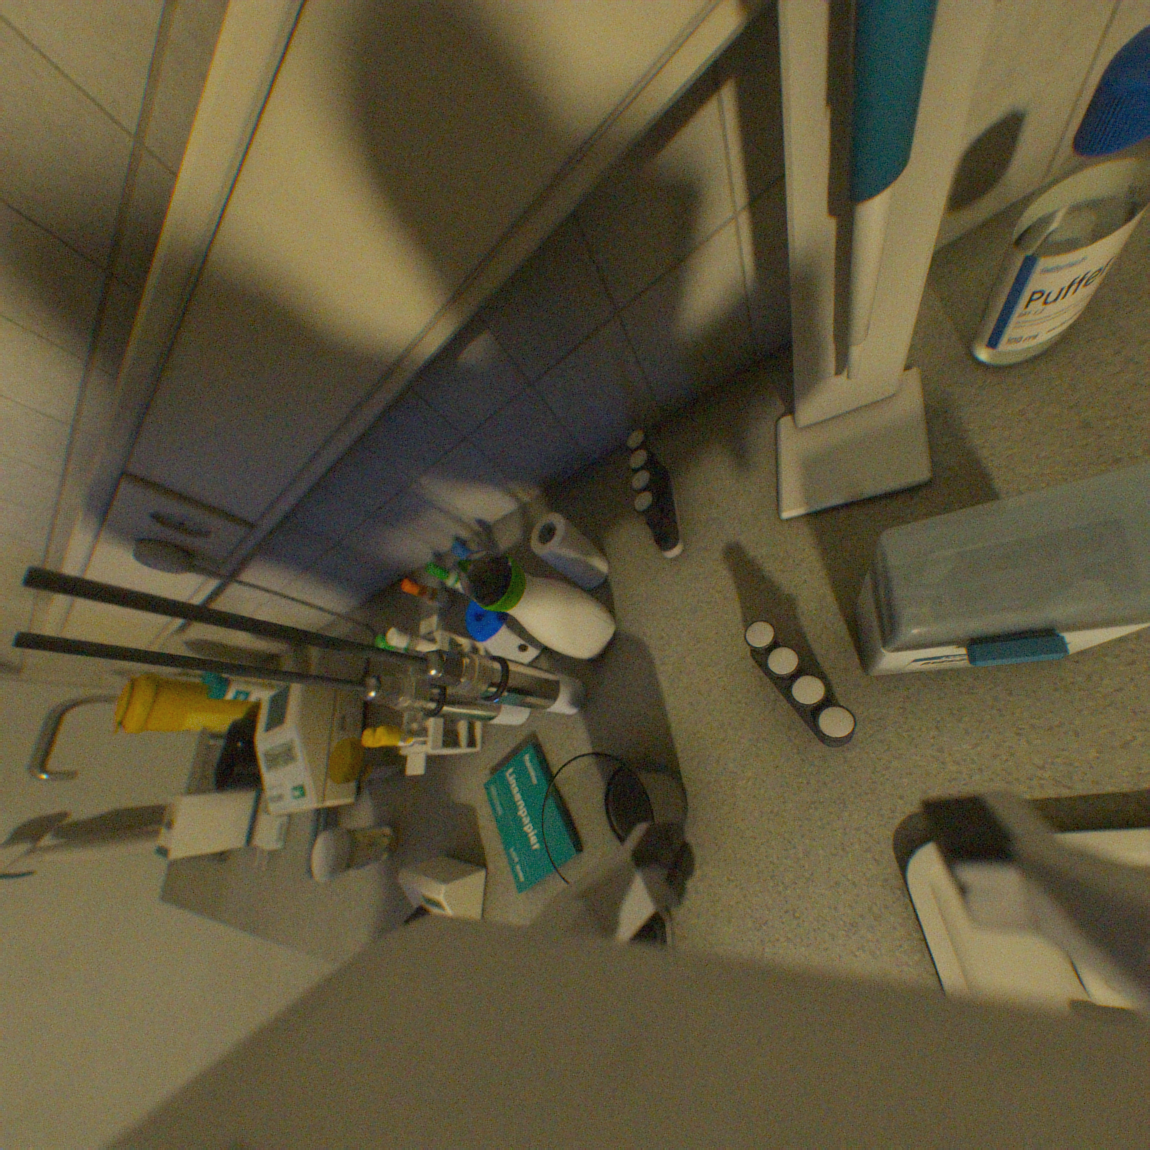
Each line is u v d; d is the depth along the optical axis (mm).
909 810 204
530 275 246
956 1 115
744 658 270
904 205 158
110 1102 817
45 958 785
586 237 231
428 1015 55
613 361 303
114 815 898
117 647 159
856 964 203
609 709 324
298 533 460
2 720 797
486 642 345
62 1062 779
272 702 527
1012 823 55
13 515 390
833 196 157
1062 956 165
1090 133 145
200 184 168
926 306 252
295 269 198
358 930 455
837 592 246
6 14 151
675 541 296
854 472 248
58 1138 759
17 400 287
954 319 242
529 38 143
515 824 338
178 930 948
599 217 224
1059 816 175
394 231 188
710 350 303
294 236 186
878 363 223
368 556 519
